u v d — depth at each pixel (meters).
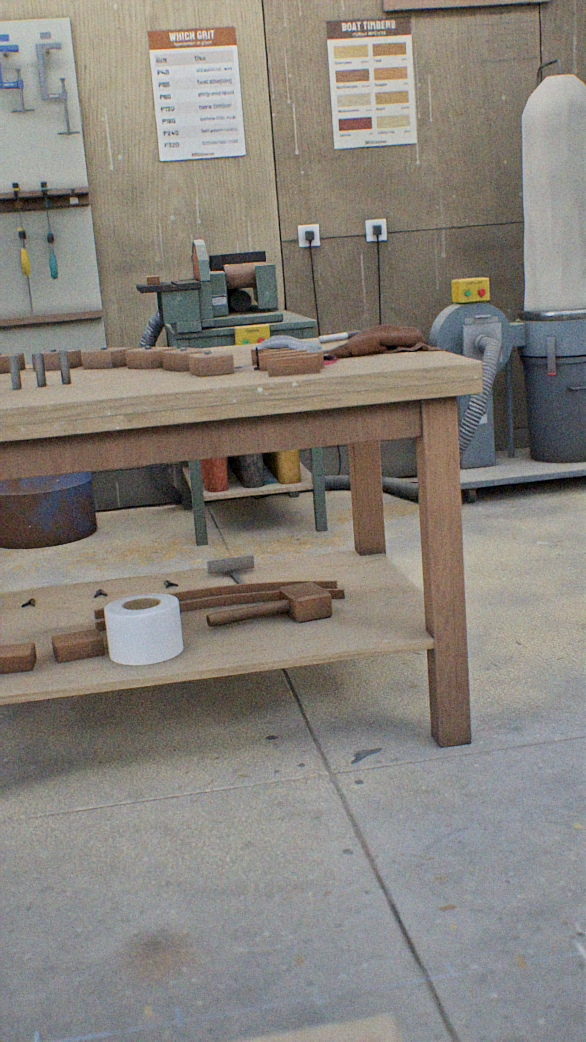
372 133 4.786
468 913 1.887
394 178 4.843
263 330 4.117
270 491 4.293
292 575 2.964
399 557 3.931
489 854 2.056
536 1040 1.585
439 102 4.805
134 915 1.956
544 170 4.472
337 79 4.718
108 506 4.951
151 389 2.256
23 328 4.719
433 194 4.882
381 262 4.909
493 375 4.307
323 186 4.805
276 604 2.612
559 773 2.332
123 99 4.612
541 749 2.442
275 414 2.282
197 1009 1.705
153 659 2.417
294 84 4.700
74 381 2.499
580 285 4.540
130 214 4.710
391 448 5.091
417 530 4.257
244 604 2.761
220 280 4.131
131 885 2.049
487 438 4.727
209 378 2.359
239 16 4.613
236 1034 1.644
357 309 4.936
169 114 4.646
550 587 3.491
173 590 2.917
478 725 2.582
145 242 4.742
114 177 4.670
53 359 2.758
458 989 1.702
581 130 4.418
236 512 4.760
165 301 4.038
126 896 2.015
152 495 4.971
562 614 3.249
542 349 4.595
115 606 2.463
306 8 4.645
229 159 4.724
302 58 4.684
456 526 2.380
